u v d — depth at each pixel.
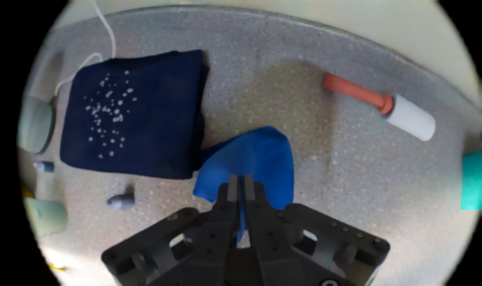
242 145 0.231
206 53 0.327
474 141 0.332
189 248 0.103
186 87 0.272
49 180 0.273
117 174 0.286
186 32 0.334
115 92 0.268
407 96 0.334
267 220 0.098
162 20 0.301
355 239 0.079
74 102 0.258
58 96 0.305
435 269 0.271
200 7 0.277
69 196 0.272
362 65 0.338
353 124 0.316
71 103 0.257
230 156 0.194
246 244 0.279
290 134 0.308
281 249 0.072
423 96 0.338
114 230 0.270
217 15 0.287
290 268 0.060
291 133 0.309
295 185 0.296
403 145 0.315
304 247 0.103
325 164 0.303
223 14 0.284
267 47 0.333
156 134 0.249
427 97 0.338
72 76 0.307
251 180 0.141
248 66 0.325
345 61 0.337
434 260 0.275
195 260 0.067
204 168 0.234
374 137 0.314
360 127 0.316
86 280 0.243
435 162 0.313
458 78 0.255
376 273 0.070
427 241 0.284
